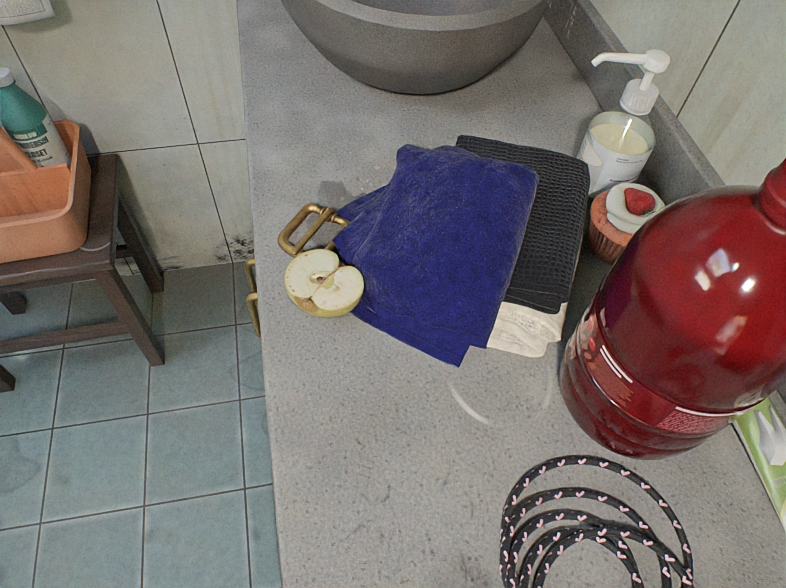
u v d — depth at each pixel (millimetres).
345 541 413
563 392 465
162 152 1168
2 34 912
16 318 1367
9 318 1366
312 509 425
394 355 503
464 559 410
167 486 1162
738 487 450
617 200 532
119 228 1226
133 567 1072
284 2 638
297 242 570
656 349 340
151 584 1057
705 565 415
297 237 574
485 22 560
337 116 685
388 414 471
